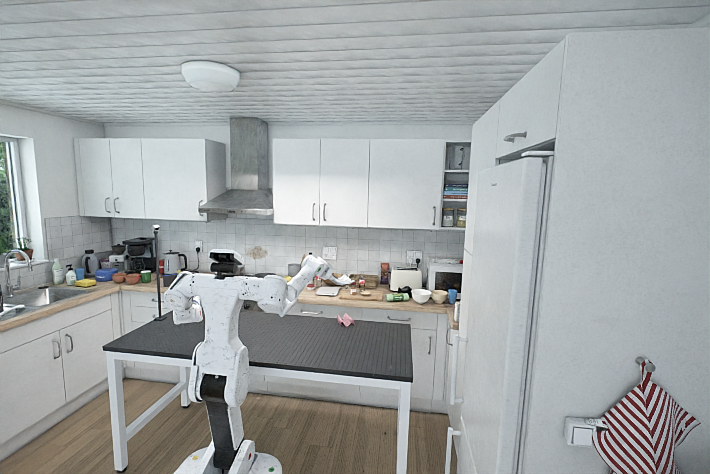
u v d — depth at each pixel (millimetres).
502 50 1462
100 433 2458
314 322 2438
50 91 2281
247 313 2582
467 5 1118
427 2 1105
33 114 2787
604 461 945
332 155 2795
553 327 975
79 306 2617
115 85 2111
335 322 2447
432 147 2672
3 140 2711
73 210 3163
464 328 2057
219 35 1381
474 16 1194
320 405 2836
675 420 951
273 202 2920
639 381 959
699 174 874
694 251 898
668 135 873
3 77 2001
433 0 1098
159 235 3503
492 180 1280
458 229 2771
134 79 1980
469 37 1347
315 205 2869
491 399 1170
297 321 2449
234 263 1555
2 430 2136
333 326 2374
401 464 1827
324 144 2793
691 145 868
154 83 2050
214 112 2805
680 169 879
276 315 2558
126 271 3428
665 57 852
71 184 3133
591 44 872
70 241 3137
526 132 1151
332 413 2738
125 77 1947
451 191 2794
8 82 2098
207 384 1519
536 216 968
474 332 1467
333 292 2826
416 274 2889
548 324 976
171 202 3060
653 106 870
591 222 925
